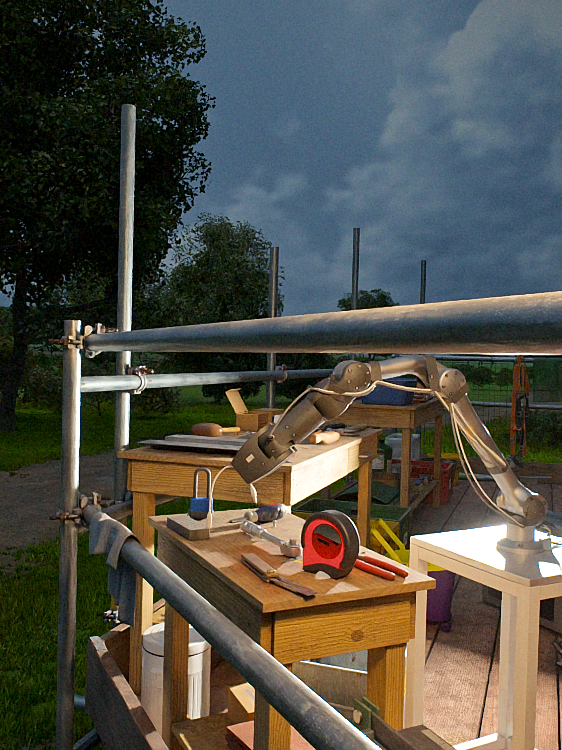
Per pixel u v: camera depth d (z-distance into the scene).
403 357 1.612
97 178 27.466
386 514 4.242
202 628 1.194
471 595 3.538
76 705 2.462
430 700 2.439
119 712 1.941
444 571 3.022
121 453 2.382
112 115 28.828
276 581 1.363
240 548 1.622
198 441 2.567
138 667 2.418
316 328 0.862
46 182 28.537
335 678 1.971
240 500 2.273
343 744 0.810
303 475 2.339
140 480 2.393
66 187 27.418
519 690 1.493
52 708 7.317
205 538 1.697
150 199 29.441
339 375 1.566
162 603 2.763
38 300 37.619
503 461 1.641
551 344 0.549
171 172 34.855
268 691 0.967
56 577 11.244
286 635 1.325
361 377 1.552
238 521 1.825
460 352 0.656
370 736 1.251
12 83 28.786
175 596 1.330
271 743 1.331
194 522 1.753
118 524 1.767
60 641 2.077
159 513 16.229
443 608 3.043
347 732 0.825
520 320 0.568
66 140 27.125
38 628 9.496
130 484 2.419
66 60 32.456
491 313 0.599
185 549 1.643
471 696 2.475
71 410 2.060
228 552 1.589
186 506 17.008
